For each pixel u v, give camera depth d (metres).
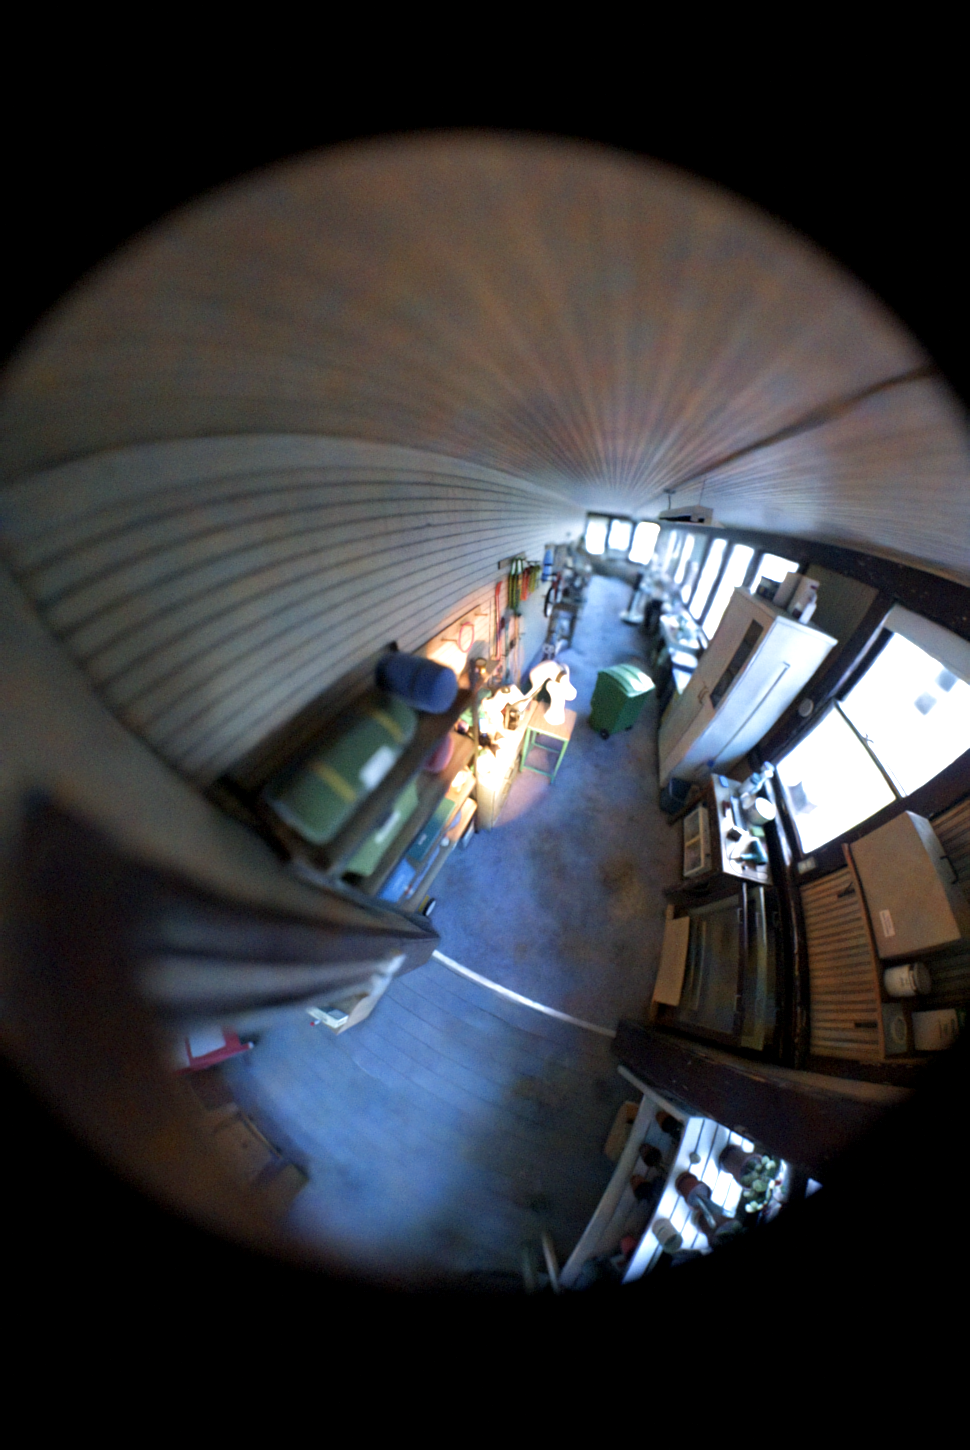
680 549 4.700
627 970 1.253
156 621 0.376
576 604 4.018
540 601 3.722
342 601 0.874
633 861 1.865
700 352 0.131
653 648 4.266
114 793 0.187
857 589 0.667
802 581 0.935
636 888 1.692
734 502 1.020
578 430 0.585
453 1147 0.497
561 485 2.024
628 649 4.617
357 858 0.734
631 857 1.894
